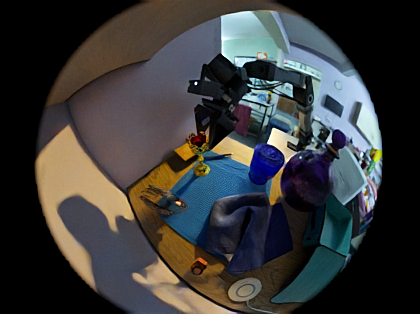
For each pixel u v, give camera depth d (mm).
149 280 64
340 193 507
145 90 216
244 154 436
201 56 253
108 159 223
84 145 130
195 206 278
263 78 177
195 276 132
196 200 292
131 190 308
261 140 1762
